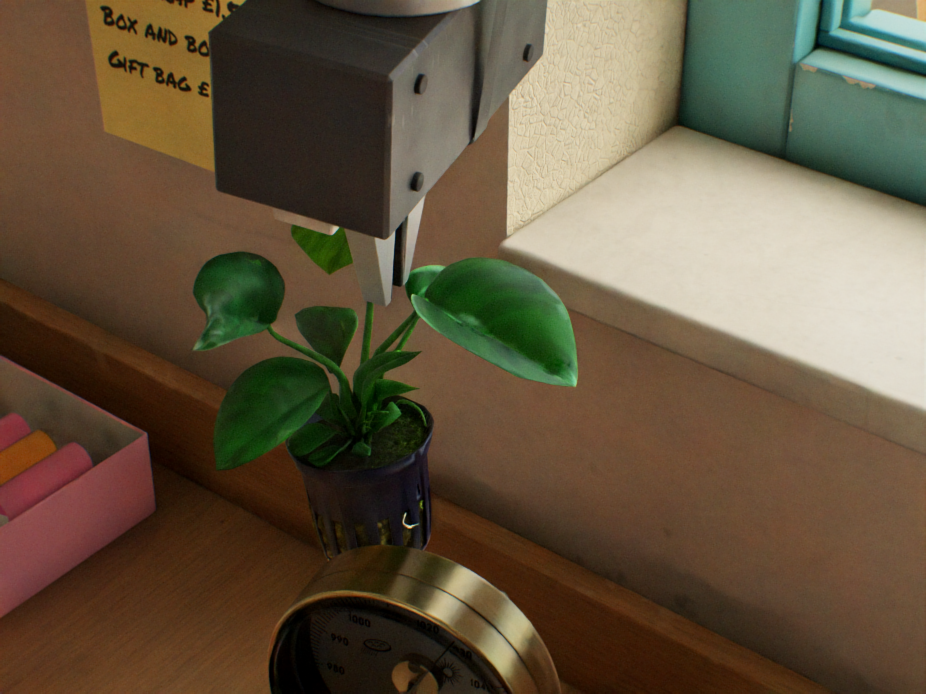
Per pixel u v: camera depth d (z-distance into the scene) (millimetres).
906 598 720
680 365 740
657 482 780
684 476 768
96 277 985
